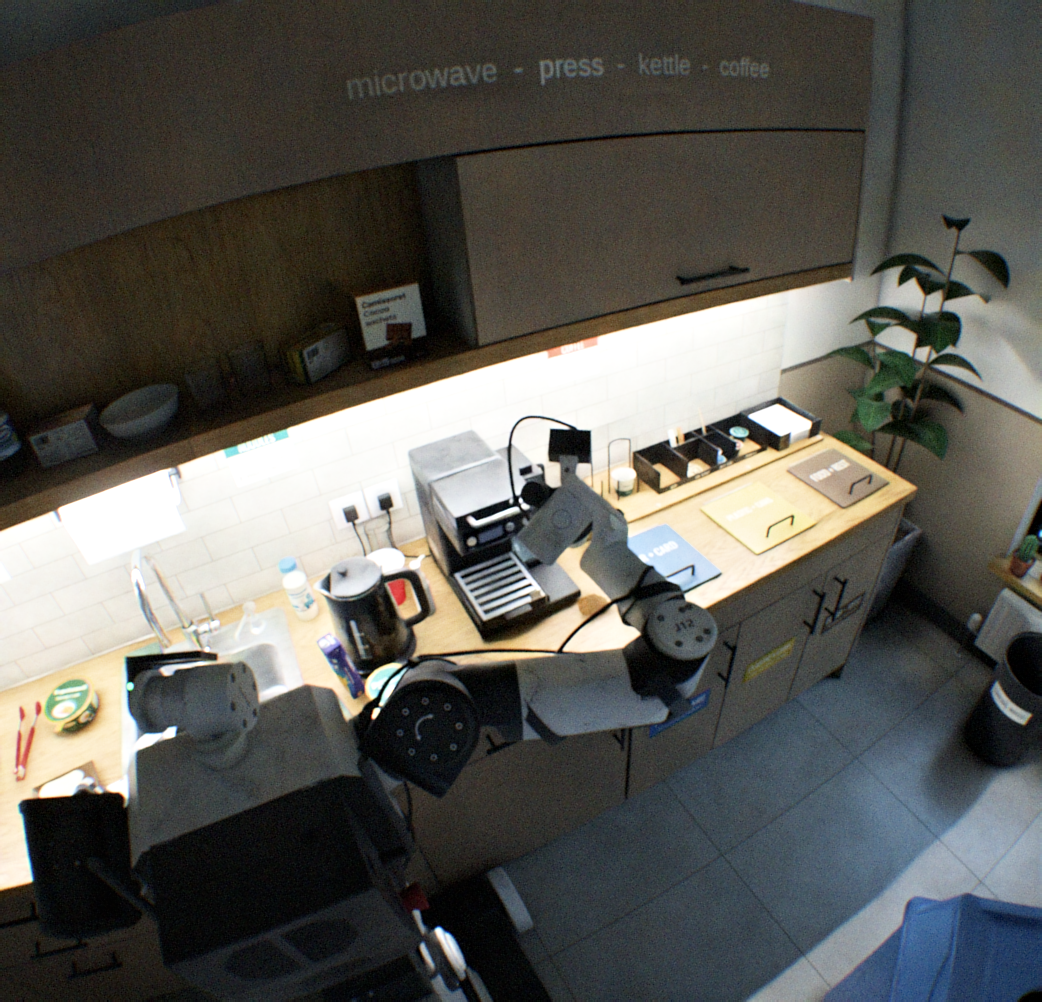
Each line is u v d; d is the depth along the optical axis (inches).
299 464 54.44
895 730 76.59
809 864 63.65
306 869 18.15
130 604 52.49
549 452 37.61
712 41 41.63
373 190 45.93
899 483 65.28
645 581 29.31
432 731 22.19
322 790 20.77
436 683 22.63
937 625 90.11
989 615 77.16
